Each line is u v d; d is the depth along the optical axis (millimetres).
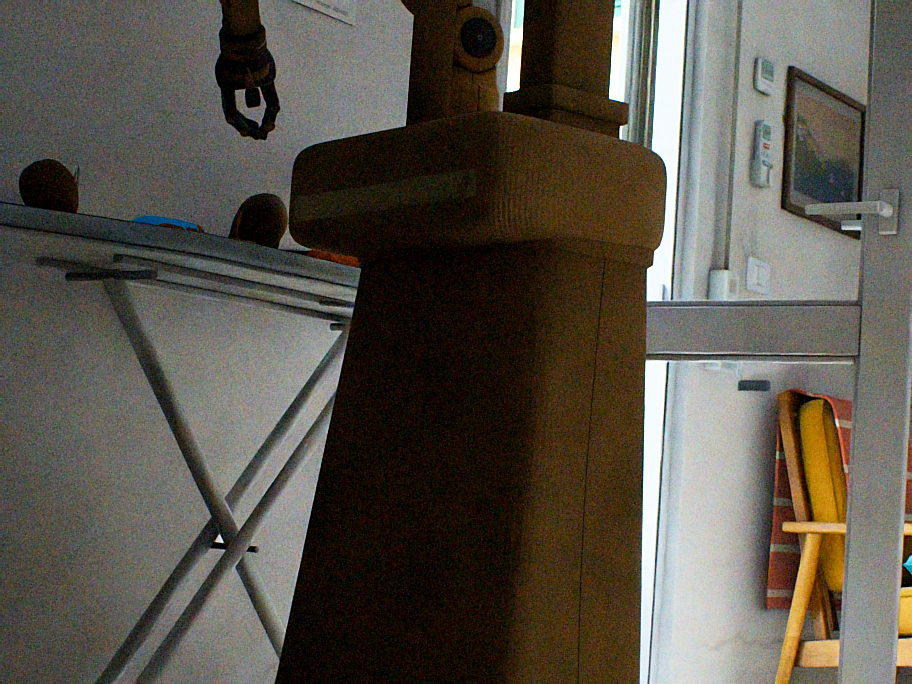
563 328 2192
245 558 2720
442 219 2189
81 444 2770
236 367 3042
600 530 2228
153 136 2886
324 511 2427
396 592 2256
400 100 3388
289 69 3142
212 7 2989
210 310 2992
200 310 2974
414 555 2241
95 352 2792
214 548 2724
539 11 2294
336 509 2387
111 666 2565
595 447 2227
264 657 3101
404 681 2218
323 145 2411
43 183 2392
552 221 2159
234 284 2594
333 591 2357
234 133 3034
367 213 2308
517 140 2138
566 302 2195
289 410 2867
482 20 2456
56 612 2731
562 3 2276
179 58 2930
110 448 2818
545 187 2149
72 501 2756
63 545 2742
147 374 2576
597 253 2217
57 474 2732
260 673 3093
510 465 2165
